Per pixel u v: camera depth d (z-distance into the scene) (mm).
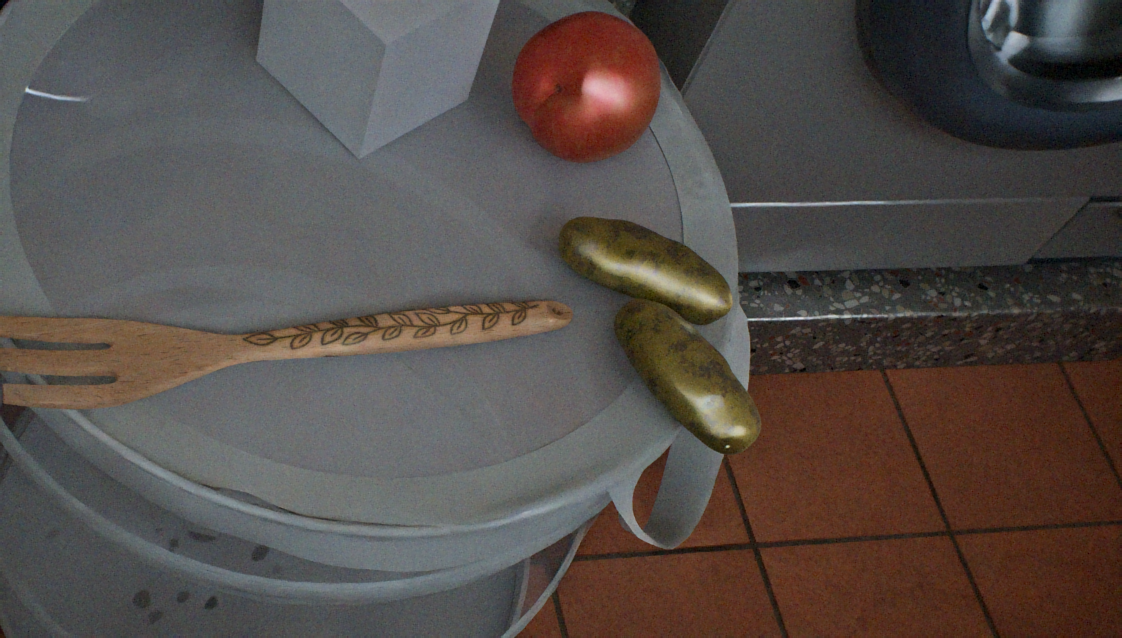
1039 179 1213
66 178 742
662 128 846
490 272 766
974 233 1273
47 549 1102
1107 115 1077
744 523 1259
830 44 1010
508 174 807
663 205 816
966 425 1374
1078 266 1378
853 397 1363
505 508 680
